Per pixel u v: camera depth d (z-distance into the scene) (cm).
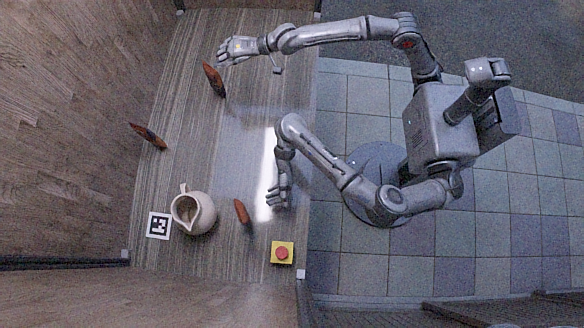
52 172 62.2
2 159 46.9
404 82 205.6
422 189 82.8
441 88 92.9
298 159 107.9
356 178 76.6
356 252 177.1
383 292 171.1
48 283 44.7
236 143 109.2
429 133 91.4
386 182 171.5
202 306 51.9
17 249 51.2
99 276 64.8
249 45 84.9
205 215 90.9
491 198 185.2
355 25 77.2
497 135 83.5
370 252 177.0
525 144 195.5
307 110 112.6
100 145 82.1
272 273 98.2
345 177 76.6
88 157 76.7
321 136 194.7
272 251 94.8
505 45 231.3
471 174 189.3
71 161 69.3
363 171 174.7
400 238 179.0
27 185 54.1
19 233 51.9
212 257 99.3
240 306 56.2
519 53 229.8
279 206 103.7
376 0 238.7
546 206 183.7
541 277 171.3
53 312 30.4
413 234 179.6
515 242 177.7
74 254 71.3
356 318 140.9
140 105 104.0
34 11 49.3
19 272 47.4
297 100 113.6
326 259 176.0
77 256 72.5
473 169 190.3
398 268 174.5
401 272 173.9
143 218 102.2
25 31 48.1
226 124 111.1
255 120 111.5
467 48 228.3
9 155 48.6
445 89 92.9
